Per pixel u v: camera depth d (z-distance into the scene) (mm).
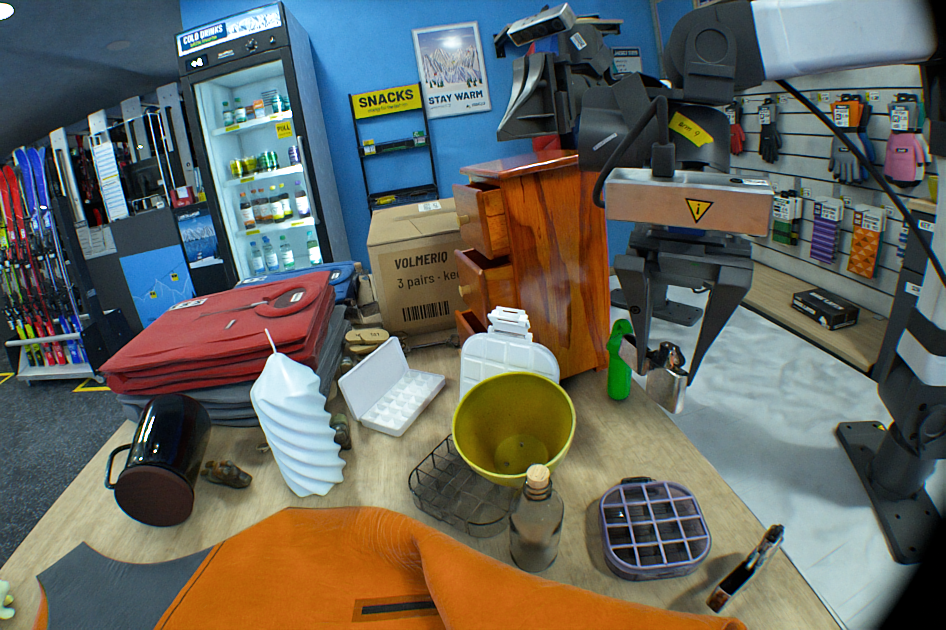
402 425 441
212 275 2826
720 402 412
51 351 2358
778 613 145
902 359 194
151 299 2886
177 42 1673
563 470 341
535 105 431
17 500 1240
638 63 2221
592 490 309
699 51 201
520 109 423
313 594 253
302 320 509
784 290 1355
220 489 386
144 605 238
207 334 516
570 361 457
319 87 2342
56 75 2906
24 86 2796
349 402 464
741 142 1599
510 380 338
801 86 1172
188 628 221
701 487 271
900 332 653
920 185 707
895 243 853
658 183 180
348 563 278
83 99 3906
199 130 1820
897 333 665
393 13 2195
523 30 435
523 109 425
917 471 161
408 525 267
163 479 316
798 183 1327
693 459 303
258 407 346
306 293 594
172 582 263
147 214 2676
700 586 192
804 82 1149
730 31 184
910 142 657
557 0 2135
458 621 193
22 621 201
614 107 264
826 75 1021
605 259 424
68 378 2270
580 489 314
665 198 180
